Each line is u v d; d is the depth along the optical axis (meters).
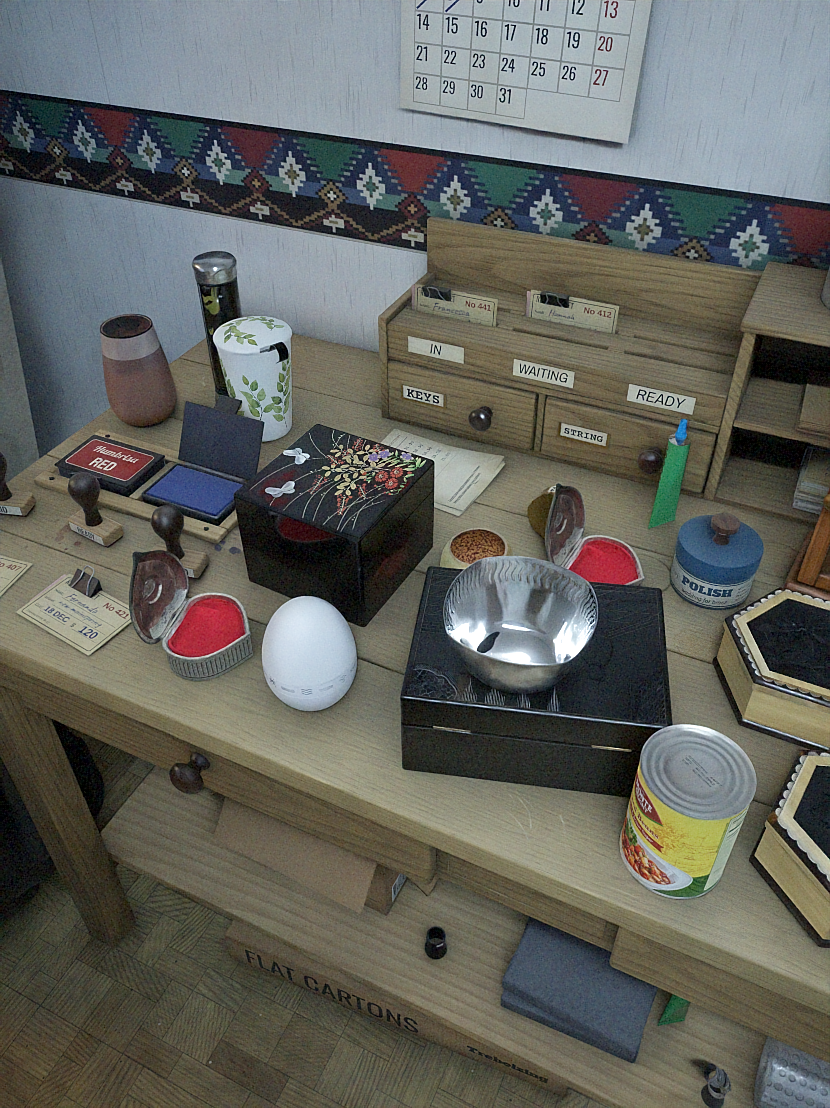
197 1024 1.294
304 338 1.295
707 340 1.004
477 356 1.015
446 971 1.159
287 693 0.738
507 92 0.975
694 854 0.604
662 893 0.643
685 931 0.625
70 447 1.089
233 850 1.294
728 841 0.604
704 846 0.598
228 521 0.964
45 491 1.022
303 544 0.821
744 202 0.945
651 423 0.963
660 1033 1.099
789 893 0.630
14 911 1.391
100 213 1.346
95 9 1.146
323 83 1.071
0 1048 1.272
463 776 0.721
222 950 1.375
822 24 0.826
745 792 0.594
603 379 0.962
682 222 0.985
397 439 1.090
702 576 0.843
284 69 1.082
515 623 0.721
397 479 0.846
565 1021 1.081
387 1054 1.260
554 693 0.672
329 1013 1.303
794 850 0.607
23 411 1.391
